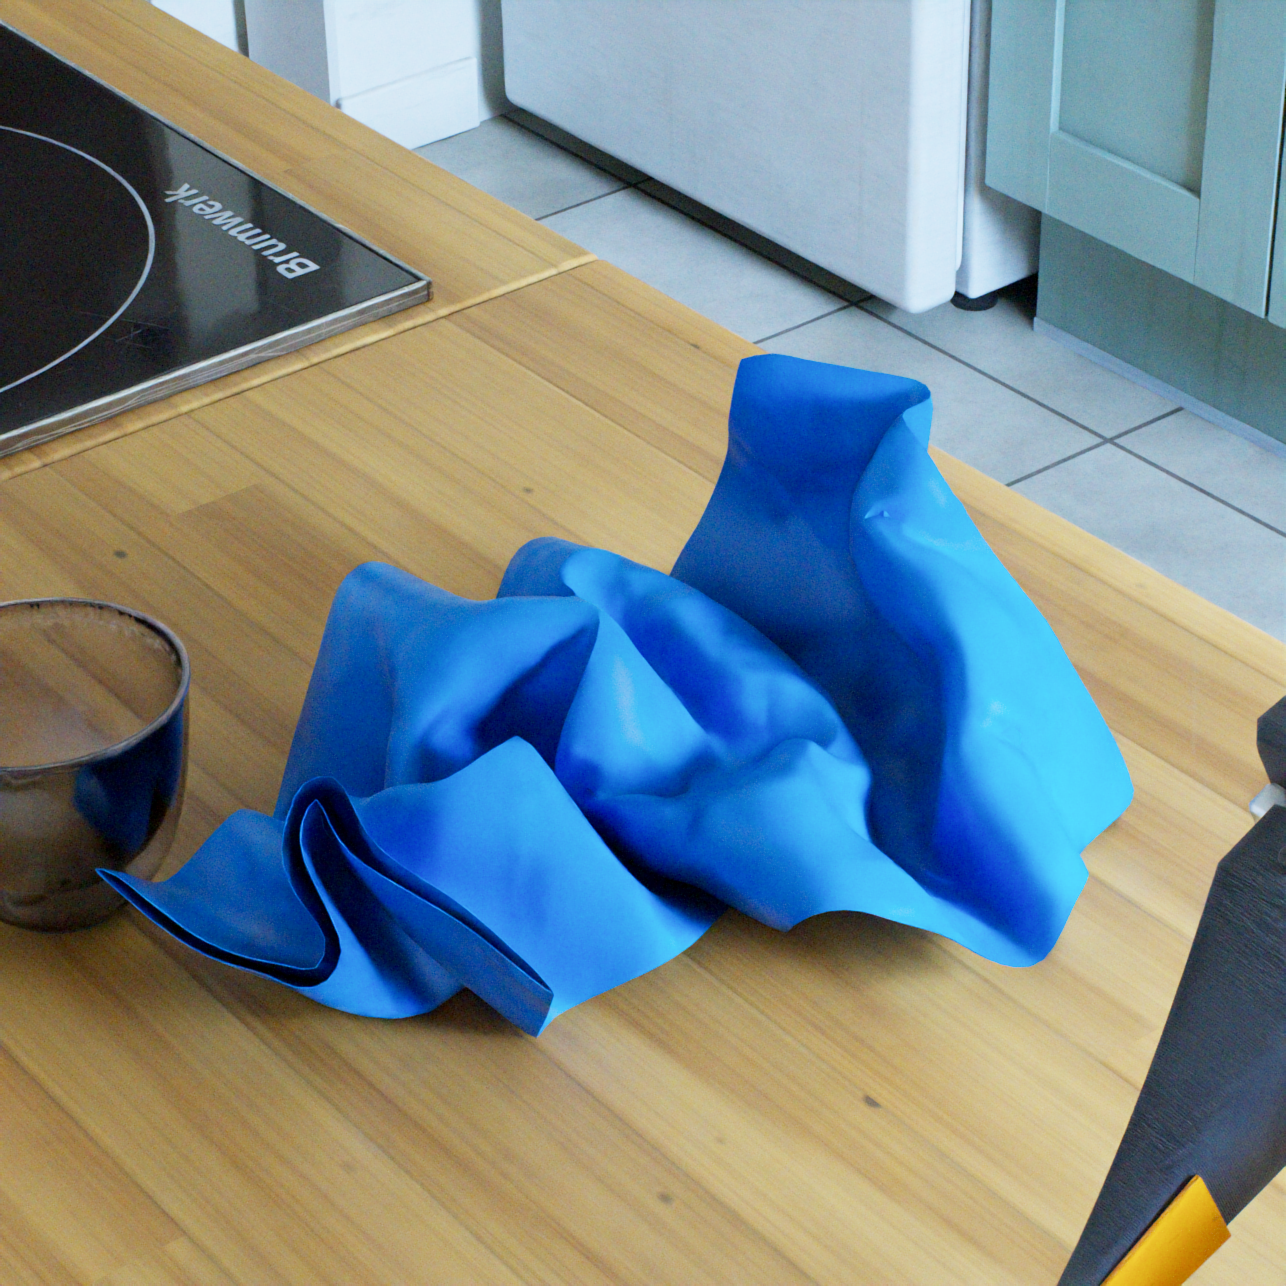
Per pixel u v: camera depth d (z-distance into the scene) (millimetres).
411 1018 708
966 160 2758
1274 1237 645
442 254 995
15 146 1052
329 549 862
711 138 2918
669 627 760
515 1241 652
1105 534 2578
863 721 782
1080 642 815
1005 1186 660
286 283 970
